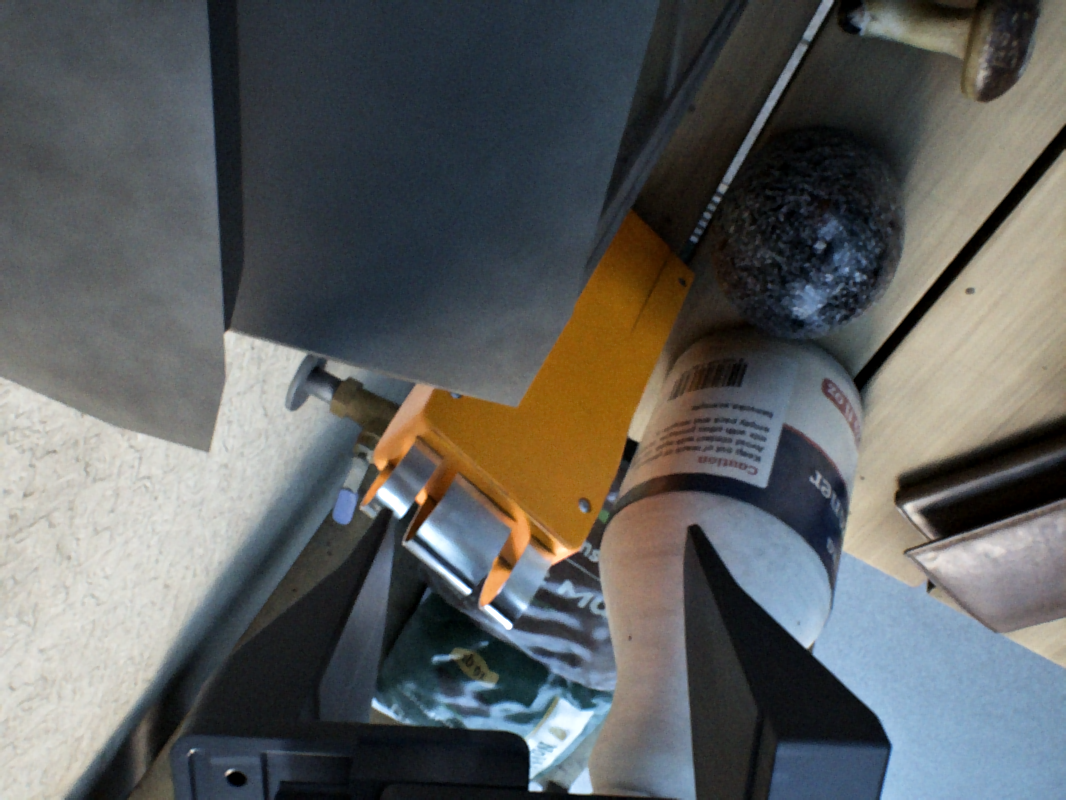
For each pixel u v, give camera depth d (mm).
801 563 333
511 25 114
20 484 417
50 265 100
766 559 328
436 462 289
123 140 90
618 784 292
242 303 126
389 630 1742
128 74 85
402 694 1685
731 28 299
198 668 917
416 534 280
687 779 289
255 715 167
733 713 192
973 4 311
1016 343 378
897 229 325
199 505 670
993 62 290
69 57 84
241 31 100
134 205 95
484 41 114
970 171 344
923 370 400
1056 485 398
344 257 127
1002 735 1630
